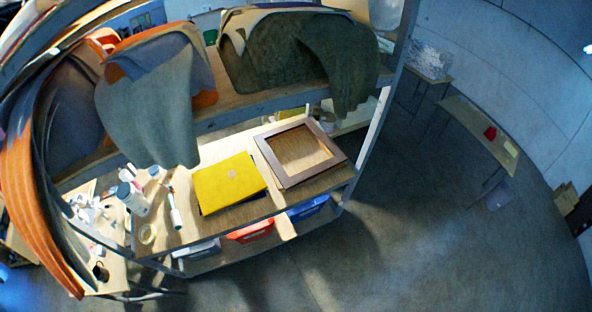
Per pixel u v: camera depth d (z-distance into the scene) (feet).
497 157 3.833
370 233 5.221
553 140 4.963
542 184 5.691
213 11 14.518
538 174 6.306
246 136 4.106
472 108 5.647
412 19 1.437
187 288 3.930
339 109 1.773
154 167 3.220
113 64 0.944
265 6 1.618
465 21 9.208
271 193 3.195
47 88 0.576
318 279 4.377
